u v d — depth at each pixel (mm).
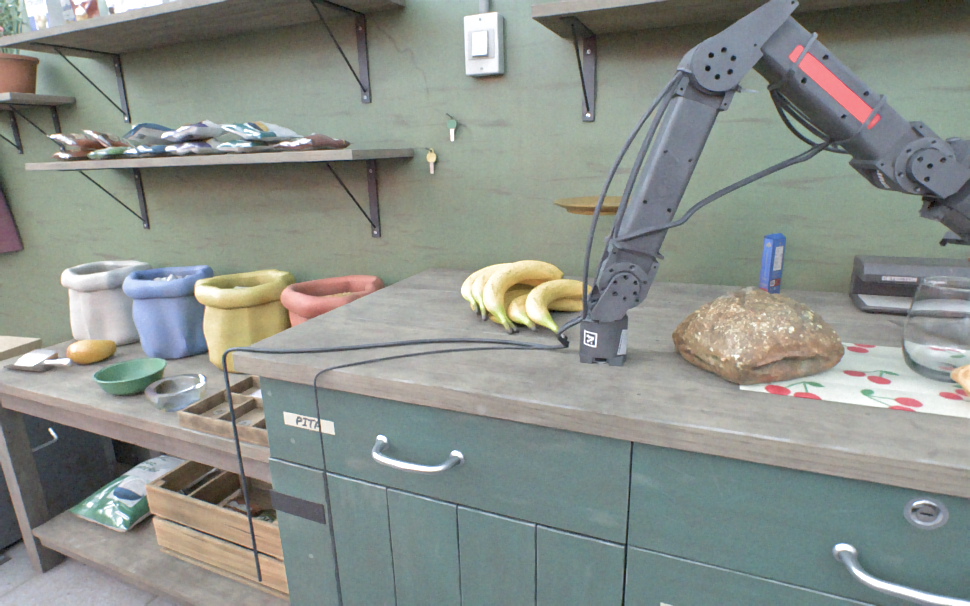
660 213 641
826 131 630
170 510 1336
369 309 982
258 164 1466
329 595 854
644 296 664
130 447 2060
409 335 834
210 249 1620
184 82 1501
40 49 1470
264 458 989
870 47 887
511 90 1144
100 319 1528
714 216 1046
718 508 563
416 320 909
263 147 1237
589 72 1067
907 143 589
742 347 604
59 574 1540
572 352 742
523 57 1117
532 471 644
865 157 613
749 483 544
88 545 1435
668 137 618
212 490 1534
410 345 791
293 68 1347
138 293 1378
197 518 1297
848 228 962
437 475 704
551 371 682
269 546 1210
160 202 1658
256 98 1415
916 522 489
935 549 490
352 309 985
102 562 1384
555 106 1116
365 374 693
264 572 1242
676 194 633
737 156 1005
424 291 1096
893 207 928
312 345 804
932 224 912
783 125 964
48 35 1324
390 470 735
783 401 580
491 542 696
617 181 1103
